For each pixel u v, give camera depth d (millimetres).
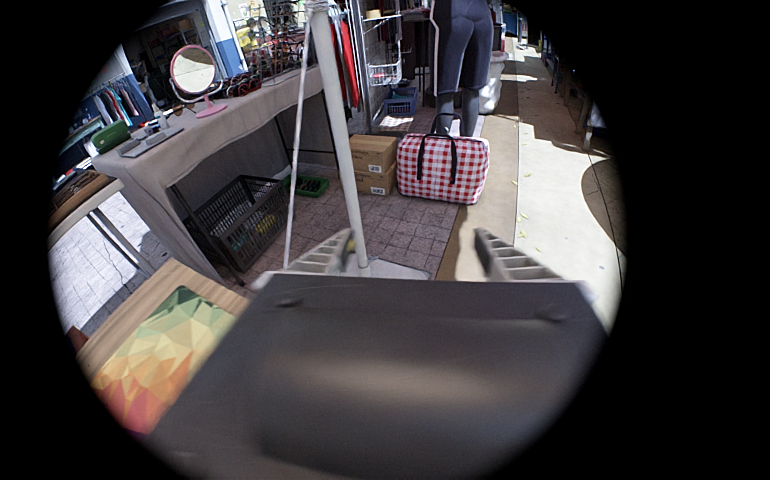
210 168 1502
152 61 6866
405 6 2414
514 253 116
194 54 809
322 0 366
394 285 80
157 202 833
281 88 1129
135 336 308
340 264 138
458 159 1235
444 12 1095
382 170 1480
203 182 1479
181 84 837
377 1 1591
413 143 1346
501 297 68
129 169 706
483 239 129
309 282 88
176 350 284
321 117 1684
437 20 1143
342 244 144
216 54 5546
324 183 1839
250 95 1038
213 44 5392
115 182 632
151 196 808
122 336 314
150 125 1069
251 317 75
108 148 926
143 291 373
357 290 81
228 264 1159
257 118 1058
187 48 779
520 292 69
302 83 395
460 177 1284
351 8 1421
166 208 849
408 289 78
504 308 65
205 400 51
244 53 5699
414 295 75
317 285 86
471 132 1611
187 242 993
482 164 1217
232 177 1647
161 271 400
